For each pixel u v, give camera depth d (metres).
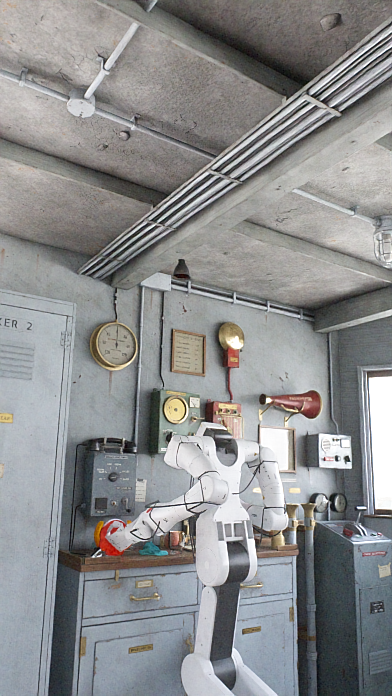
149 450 2.832
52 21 1.379
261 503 3.183
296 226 2.478
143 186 2.164
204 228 2.186
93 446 2.582
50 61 1.515
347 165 1.986
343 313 3.478
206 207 2.171
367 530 3.294
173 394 2.859
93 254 2.847
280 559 2.661
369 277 3.082
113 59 1.456
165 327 3.039
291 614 2.633
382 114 1.478
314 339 3.678
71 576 2.178
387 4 1.307
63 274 2.759
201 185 1.935
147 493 2.795
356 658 2.908
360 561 3.039
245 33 1.404
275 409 3.374
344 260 2.765
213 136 1.835
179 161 1.986
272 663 2.522
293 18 1.354
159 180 2.117
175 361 3.029
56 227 2.543
